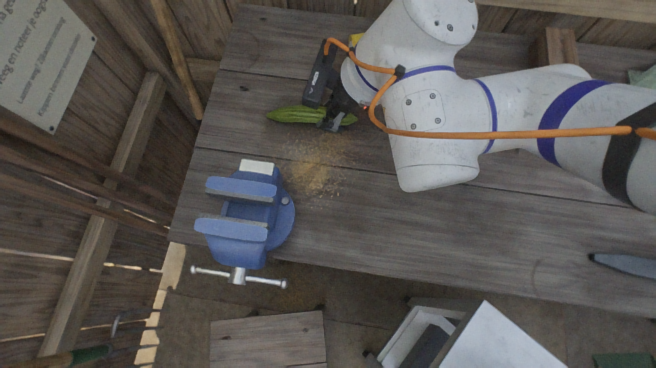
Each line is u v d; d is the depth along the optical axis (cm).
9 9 67.4
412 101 39.6
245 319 93.1
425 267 62.2
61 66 80.9
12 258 75.8
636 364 134.6
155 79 112.5
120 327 119.8
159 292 144.9
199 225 46.6
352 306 142.5
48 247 84.9
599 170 30.0
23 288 79.6
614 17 69.8
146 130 111.1
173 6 94.2
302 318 93.1
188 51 112.5
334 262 62.6
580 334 138.4
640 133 25.5
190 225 65.1
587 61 76.6
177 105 135.5
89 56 88.9
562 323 139.8
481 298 143.2
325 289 144.8
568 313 141.0
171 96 129.2
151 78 112.6
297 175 68.1
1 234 72.5
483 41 78.6
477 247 63.3
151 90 111.1
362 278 146.2
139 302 129.6
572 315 140.8
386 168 68.6
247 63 77.1
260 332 92.0
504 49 77.8
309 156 69.4
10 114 70.8
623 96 29.8
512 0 69.7
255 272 147.3
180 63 93.3
